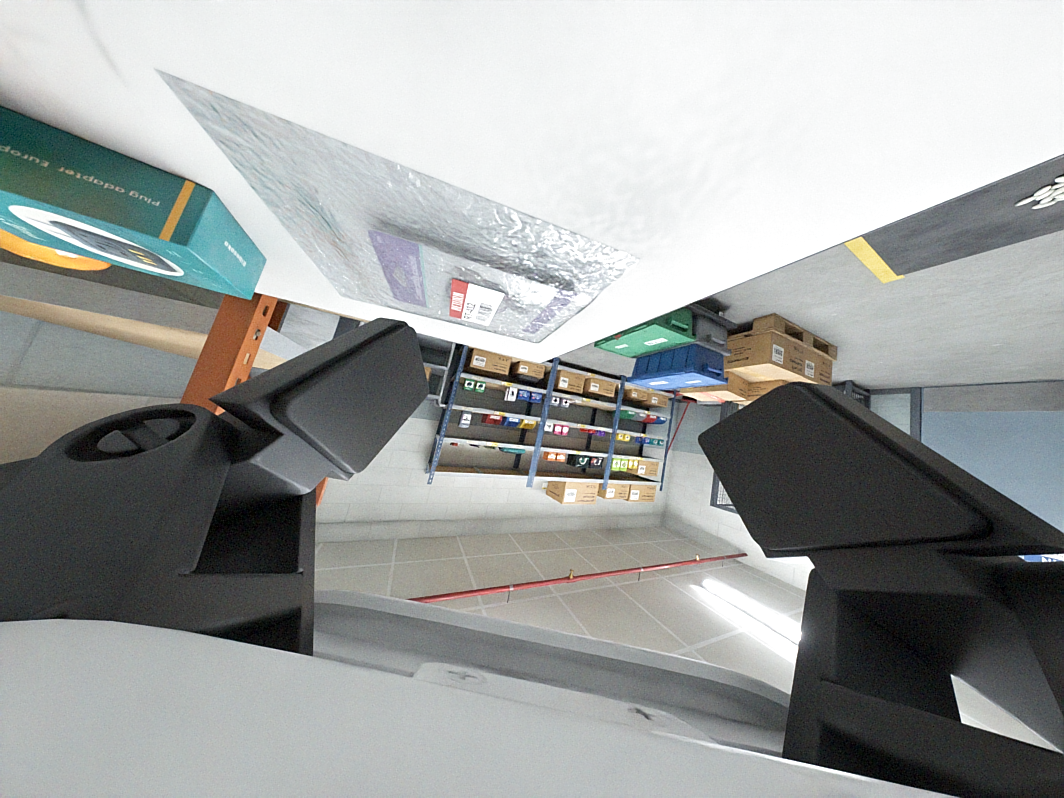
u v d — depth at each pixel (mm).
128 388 537
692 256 162
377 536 2264
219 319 322
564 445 3096
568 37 79
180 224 152
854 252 891
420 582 1768
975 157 95
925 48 73
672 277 185
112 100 115
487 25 79
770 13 70
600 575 1975
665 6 71
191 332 324
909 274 957
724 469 61
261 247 215
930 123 88
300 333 2999
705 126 97
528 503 2873
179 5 83
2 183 124
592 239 159
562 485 2675
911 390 2123
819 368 1521
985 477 1768
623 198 129
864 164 102
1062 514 1539
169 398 632
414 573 1859
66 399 447
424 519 2426
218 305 695
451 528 2524
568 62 85
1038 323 1134
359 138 117
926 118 87
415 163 126
